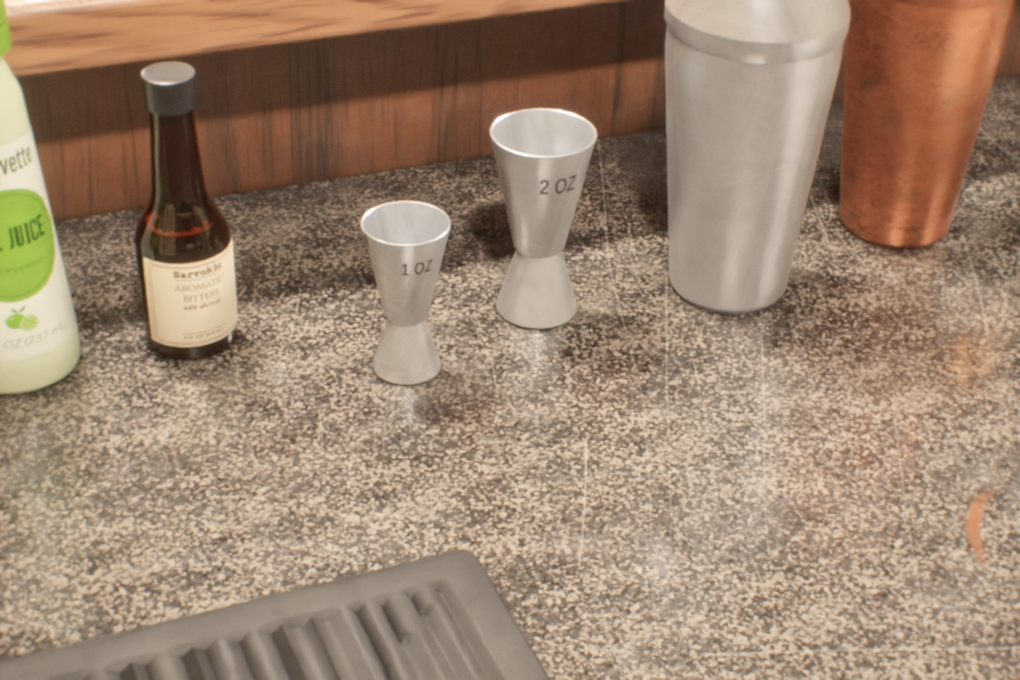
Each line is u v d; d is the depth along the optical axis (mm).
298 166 1020
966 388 870
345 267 947
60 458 801
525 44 1032
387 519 772
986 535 776
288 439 818
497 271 949
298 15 893
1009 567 758
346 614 708
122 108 961
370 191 1018
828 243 984
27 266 812
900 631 722
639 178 1041
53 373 844
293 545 756
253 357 874
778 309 925
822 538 770
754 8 817
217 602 724
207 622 702
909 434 836
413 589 723
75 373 857
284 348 881
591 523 774
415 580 727
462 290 932
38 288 820
